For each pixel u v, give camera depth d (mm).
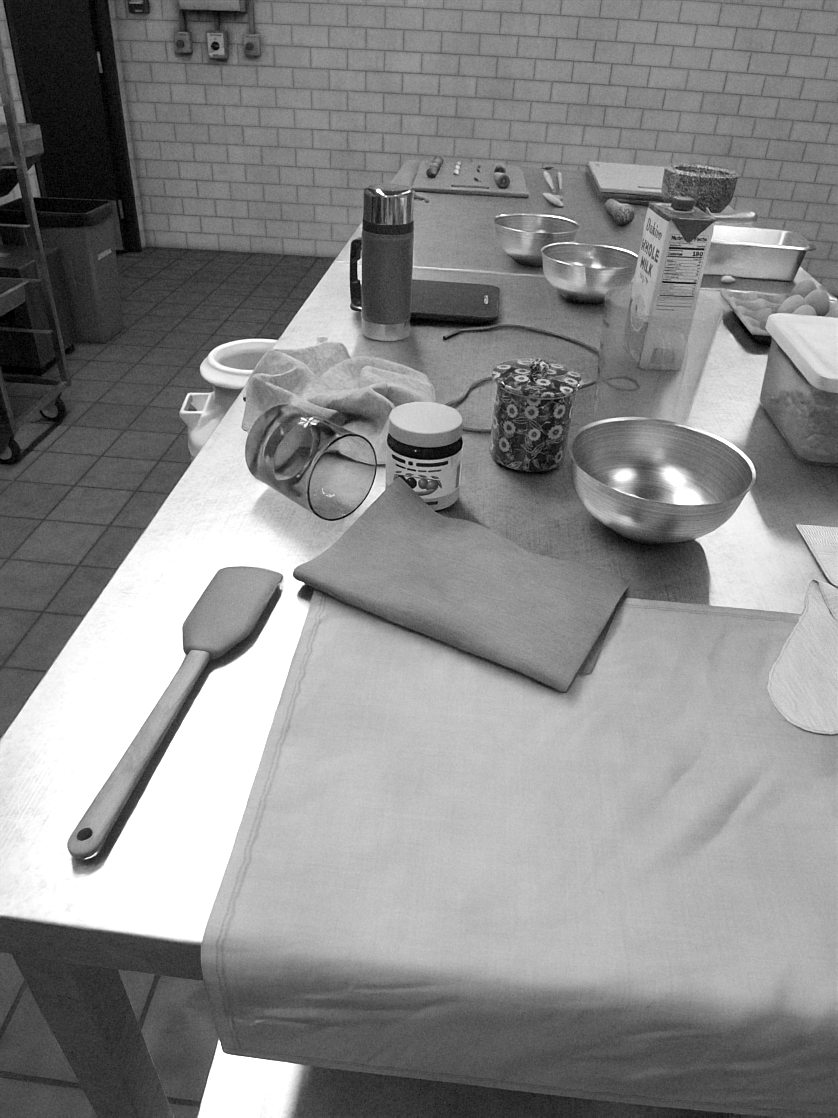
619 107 4145
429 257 1460
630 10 3892
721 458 713
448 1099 906
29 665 1779
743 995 369
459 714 515
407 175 2185
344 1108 893
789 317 915
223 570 623
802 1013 365
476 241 1579
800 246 1444
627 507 633
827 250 4443
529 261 1421
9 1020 1154
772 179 4265
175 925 389
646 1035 379
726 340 1150
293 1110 889
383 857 426
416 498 698
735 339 1156
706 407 944
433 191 1985
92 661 542
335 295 1244
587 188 2142
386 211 983
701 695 538
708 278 1430
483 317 1130
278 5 4026
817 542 702
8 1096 1071
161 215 4697
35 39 4053
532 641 550
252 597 589
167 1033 1153
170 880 409
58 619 1914
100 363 3252
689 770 484
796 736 510
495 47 4044
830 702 534
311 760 479
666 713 523
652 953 385
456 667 552
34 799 447
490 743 496
